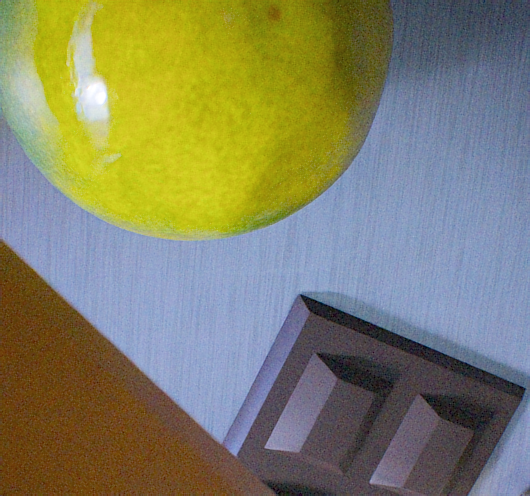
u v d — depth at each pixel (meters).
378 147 0.247
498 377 0.281
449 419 0.273
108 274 0.239
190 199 0.183
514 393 0.282
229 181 0.180
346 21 0.177
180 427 0.063
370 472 0.276
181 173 0.178
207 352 0.253
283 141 0.178
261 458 0.264
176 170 0.177
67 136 0.176
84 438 0.054
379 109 0.244
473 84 0.249
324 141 0.184
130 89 0.169
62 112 0.174
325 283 0.256
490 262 0.268
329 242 0.252
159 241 0.239
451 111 0.250
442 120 0.250
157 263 0.241
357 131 0.189
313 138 0.182
